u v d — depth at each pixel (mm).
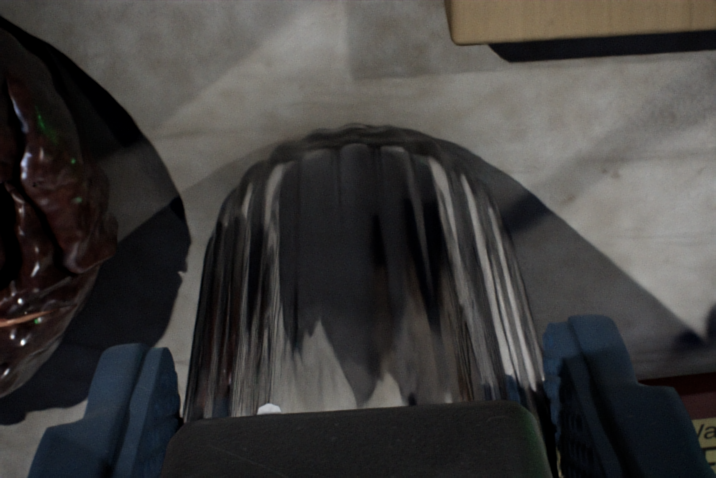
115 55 257
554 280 290
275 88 262
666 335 300
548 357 202
